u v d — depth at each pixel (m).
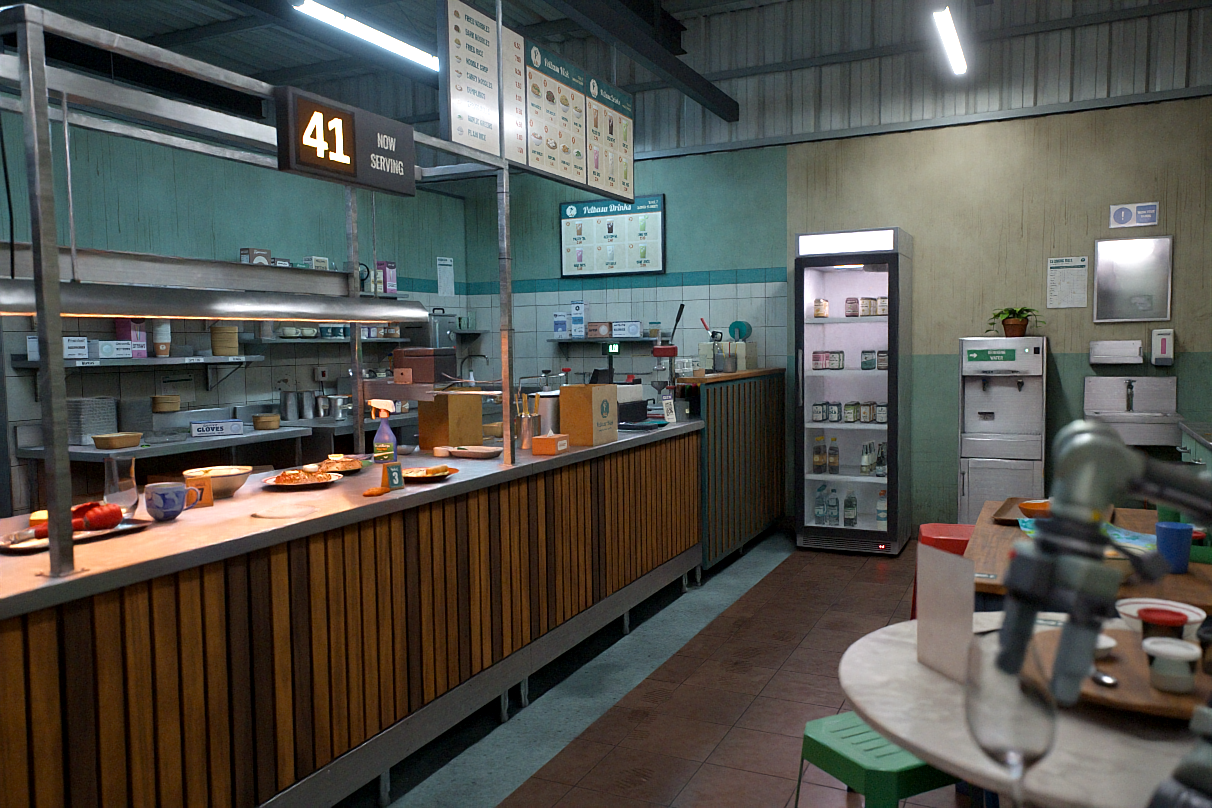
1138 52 5.431
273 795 2.209
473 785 2.812
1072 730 1.358
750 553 5.770
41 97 1.714
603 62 6.866
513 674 3.192
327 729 2.369
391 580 2.597
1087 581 0.870
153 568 1.882
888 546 5.579
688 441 4.719
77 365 4.167
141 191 4.803
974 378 5.678
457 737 3.153
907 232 5.990
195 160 5.098
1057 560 0.897
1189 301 5.369
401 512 2.623
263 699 2.174
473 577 2.956
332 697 2.385
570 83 4.219
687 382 4.936
